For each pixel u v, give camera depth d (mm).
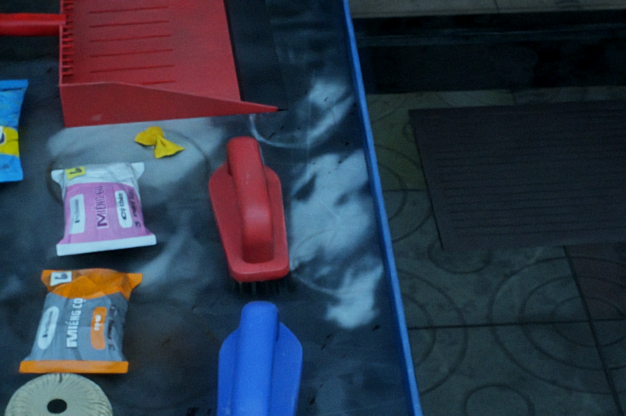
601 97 2988
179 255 1157
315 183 1237
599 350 2358
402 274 2517
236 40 1422
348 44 1400
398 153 2820
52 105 1338
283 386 984
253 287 1107
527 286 2491
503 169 2765
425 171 2762
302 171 1252
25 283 1128
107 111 1302
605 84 3028
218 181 1180
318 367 1051
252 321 969
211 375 1044
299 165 1259
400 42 3163
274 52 1415
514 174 2754
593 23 3239
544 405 2255
